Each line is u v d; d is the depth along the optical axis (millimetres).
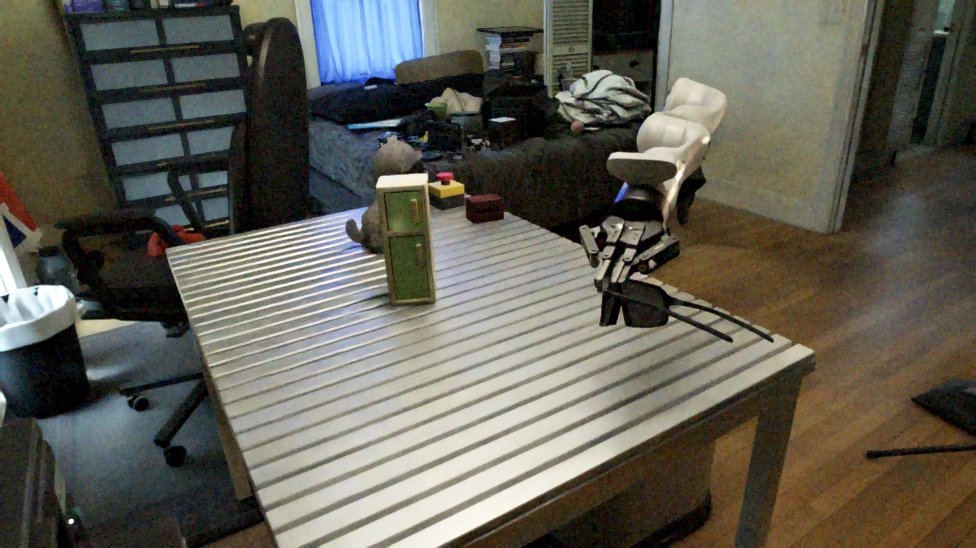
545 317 979
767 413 899
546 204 2660
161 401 2031
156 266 1730
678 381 803
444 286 1103
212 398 1455
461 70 4168
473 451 692
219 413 1477
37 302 2043
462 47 4461
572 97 3161
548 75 4329
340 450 701
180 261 1260
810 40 3047
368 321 988
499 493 631
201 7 3068
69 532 547
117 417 1955
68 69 3253
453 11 4333
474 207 1389
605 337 915
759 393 798
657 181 774
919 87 4097
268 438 725
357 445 709
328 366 868
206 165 1949
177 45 3072
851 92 2927
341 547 573
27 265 2963
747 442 1753
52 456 565
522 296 1064
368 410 770
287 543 579
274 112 1508
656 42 5367
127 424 1919
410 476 669
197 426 1902
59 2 3082
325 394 805
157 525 657
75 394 2006
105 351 2349
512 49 4399
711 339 900
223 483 1666
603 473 669
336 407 778
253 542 1480
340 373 850
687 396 781
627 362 850
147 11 2949
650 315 763
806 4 3017
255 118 1437
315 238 1354
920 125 5303
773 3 3164
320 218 1482
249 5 3629
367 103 3302
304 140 1824
